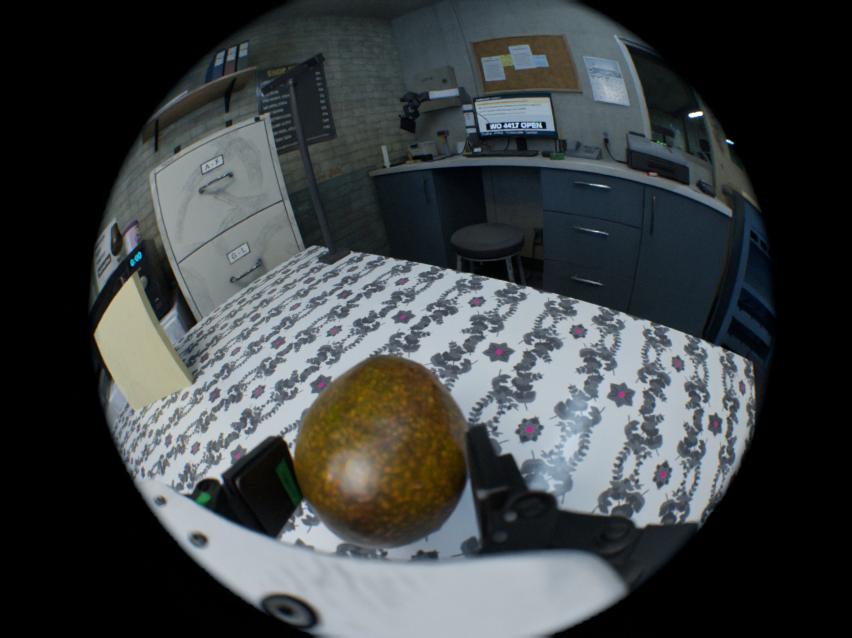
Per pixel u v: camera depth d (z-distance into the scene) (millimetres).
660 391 190
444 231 1643
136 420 227
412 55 1399
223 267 651
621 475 144
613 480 144
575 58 843
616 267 1075
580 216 1067
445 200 1575
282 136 1116
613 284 1130
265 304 492
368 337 348
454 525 151
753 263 460
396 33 1268
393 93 1589
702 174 742
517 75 1161
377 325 366
